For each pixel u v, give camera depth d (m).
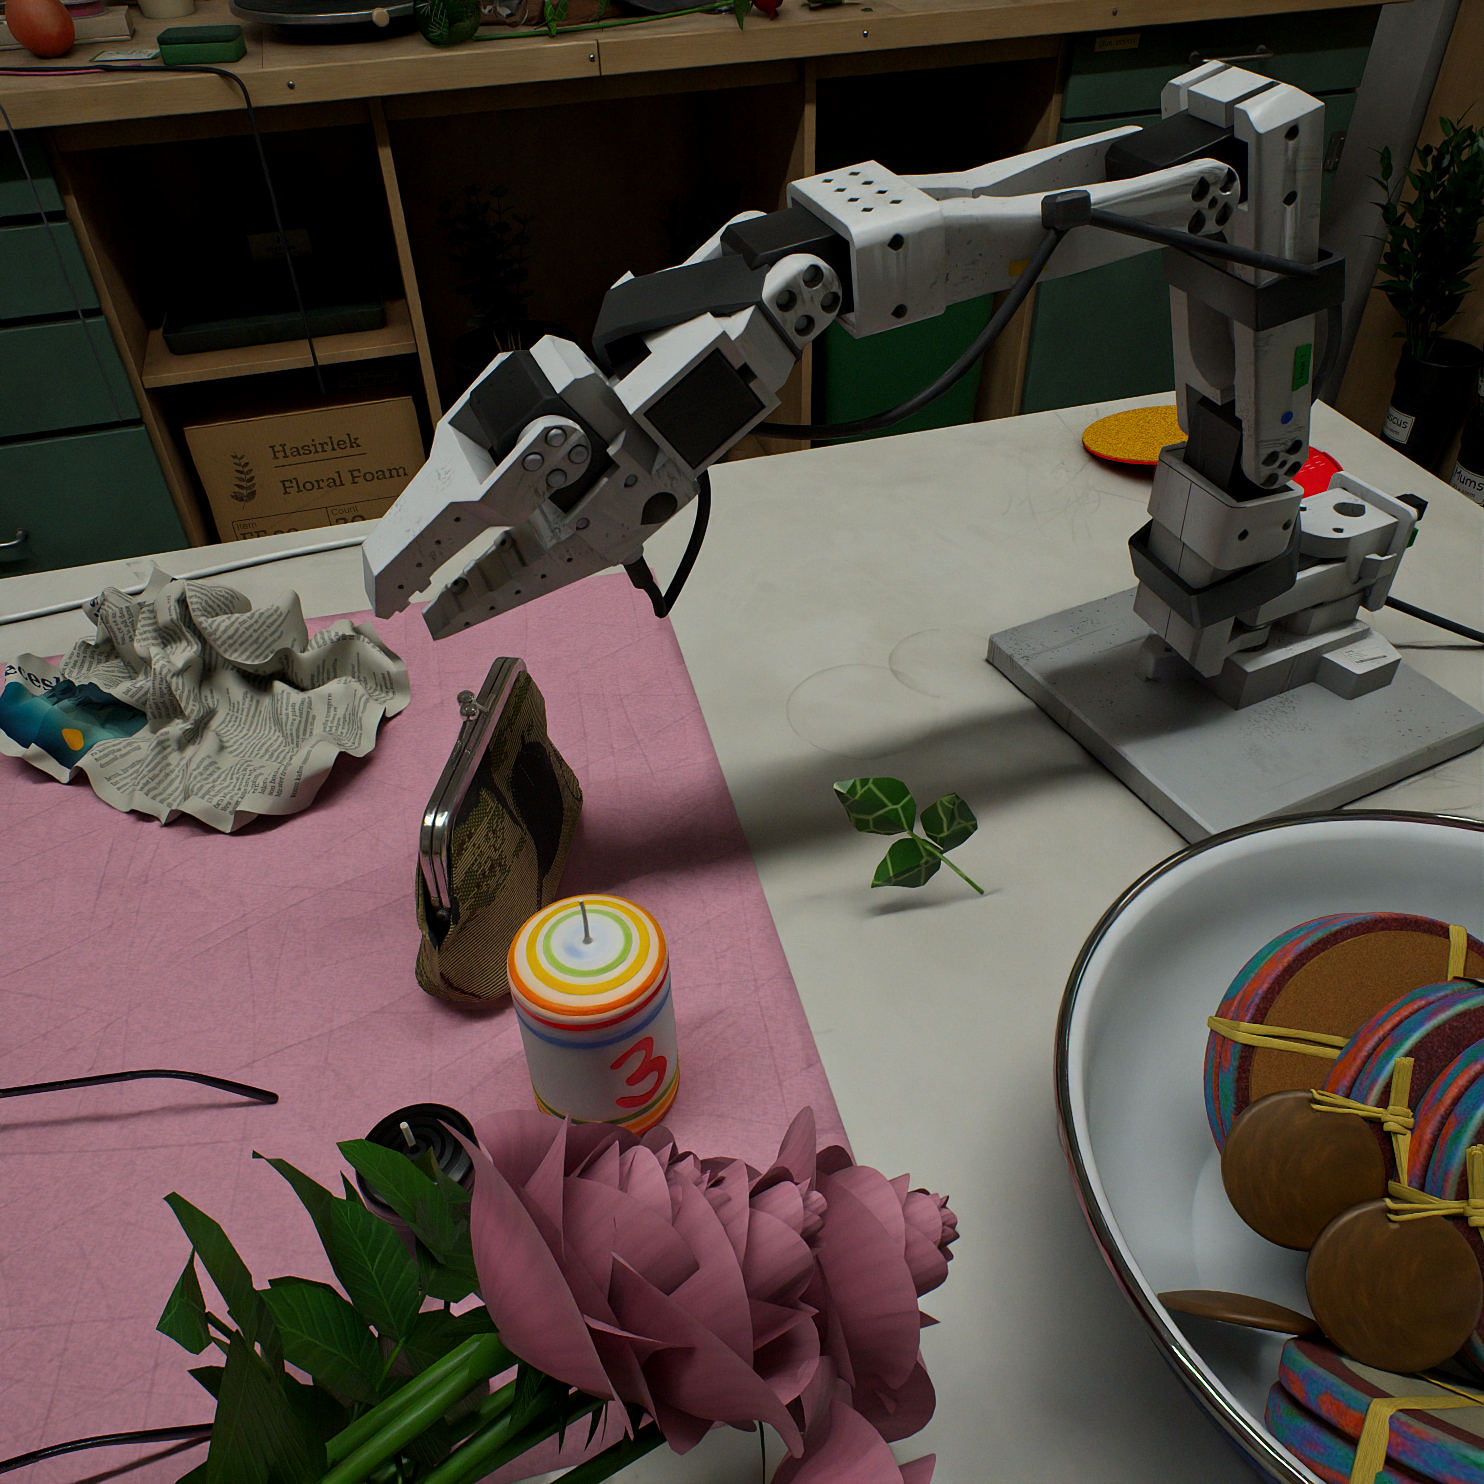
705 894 0.490
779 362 0.357
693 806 0.529
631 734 0.567
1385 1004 0.357
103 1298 0.371
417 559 0.376
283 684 0.577
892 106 2.452
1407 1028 0.338
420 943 0.474
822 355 2.149
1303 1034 0.354
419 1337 0.263
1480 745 0.549
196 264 2.164
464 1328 0.211
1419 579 0.650
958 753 0.552
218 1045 0.440
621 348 0.377
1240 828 0.396
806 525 0.706
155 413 1.855
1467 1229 0.308
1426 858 0.401
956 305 2.119
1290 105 0.370
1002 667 0.592
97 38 1.677
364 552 0.383
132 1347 0.359
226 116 1.623
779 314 0.352
